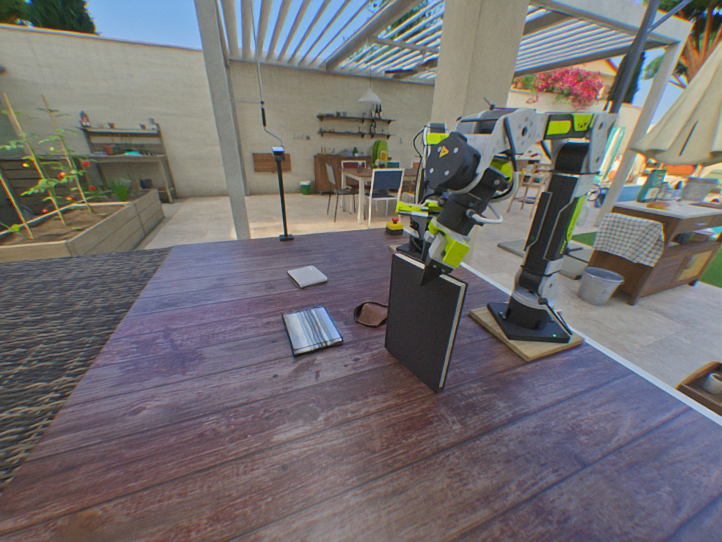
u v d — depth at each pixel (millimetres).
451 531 328
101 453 395
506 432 443
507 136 336
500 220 368
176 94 4956
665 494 368
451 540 320
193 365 553
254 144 5746
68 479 364
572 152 489
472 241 1871
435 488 368
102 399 475
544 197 546
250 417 454
